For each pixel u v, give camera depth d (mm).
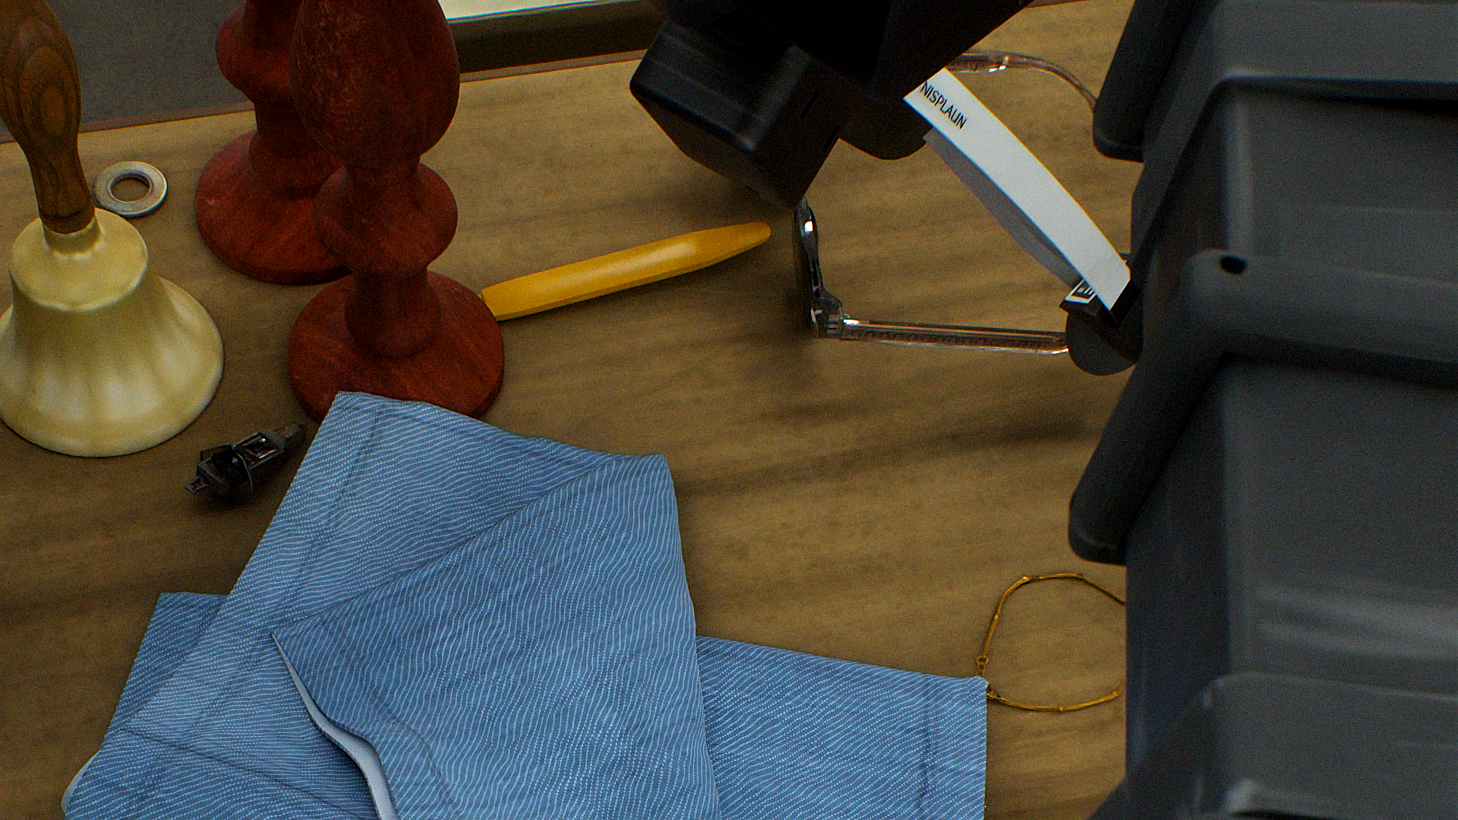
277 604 594
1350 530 219
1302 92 256
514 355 655
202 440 630
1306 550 217
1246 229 244
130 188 682
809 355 662
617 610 580
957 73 733
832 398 653
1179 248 268
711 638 600
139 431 622
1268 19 260
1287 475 222
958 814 568
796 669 596
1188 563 233
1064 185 707
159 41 1778
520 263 675
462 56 747
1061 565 625
